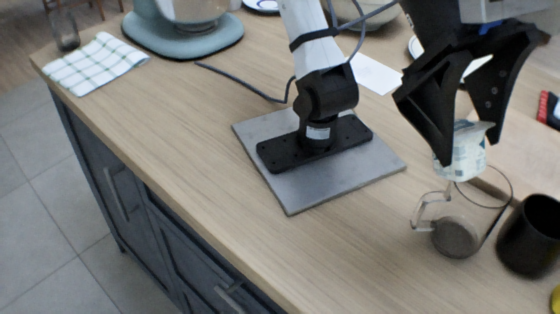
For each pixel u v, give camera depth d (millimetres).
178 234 755
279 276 503
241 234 549
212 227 556
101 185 1142
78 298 1389
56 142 2025
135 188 814
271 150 646
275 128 702
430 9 329
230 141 689
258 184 618
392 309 470
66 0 3547
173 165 643
